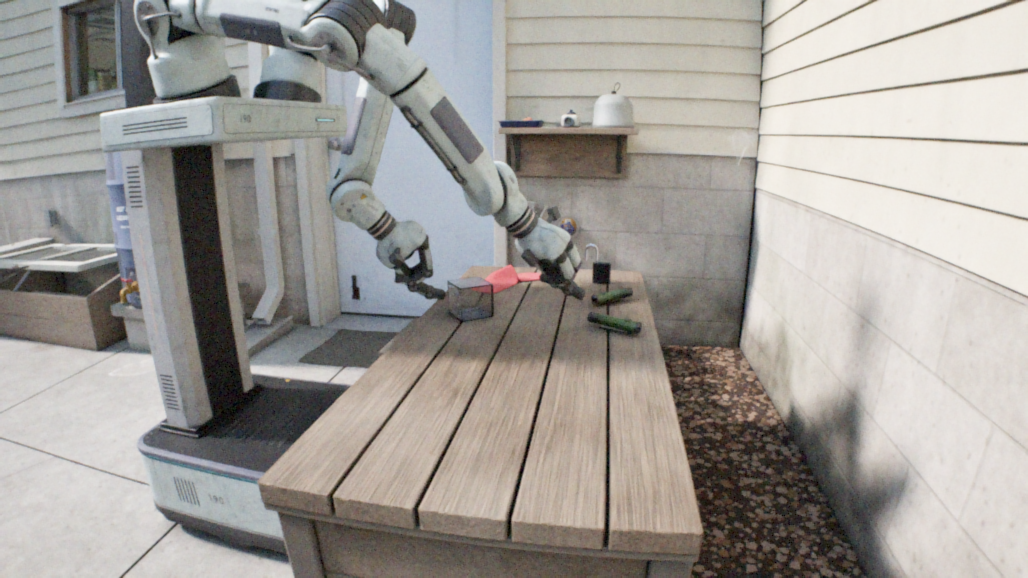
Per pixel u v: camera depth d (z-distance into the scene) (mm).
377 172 2705
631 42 2196
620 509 577
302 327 2763
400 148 2653
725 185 2298
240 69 2510
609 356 1007
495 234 2487
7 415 1679
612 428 749
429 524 584
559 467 660
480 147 885
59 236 3004
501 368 952
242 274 2814
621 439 720
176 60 846
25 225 3045
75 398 1871
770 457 1578
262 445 1200
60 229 2987
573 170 2372
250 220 2719
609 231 2437
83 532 1156
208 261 1255
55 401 1829
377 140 1016
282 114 1054
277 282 2686
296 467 648
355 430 742
